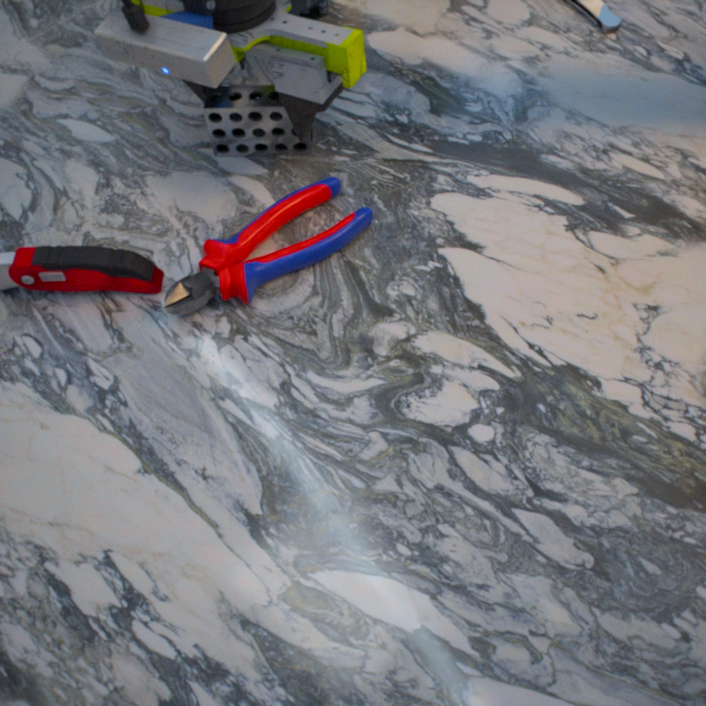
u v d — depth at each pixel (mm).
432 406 545
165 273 611
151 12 599
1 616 484
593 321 573
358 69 558
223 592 488
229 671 464
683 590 474
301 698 455
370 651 467
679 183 634
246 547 502
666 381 546
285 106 598
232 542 504
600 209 623
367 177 650
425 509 509
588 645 462
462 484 517
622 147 656
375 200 637
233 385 560
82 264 574
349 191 643
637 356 557
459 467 522
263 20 556
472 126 673
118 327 588
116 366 572
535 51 719
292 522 509
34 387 566
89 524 513
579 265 598
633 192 631
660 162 646
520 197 633
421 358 564
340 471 525
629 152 653
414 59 719
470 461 524
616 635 463
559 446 526
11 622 482
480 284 593
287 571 493
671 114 673
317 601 483
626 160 648
